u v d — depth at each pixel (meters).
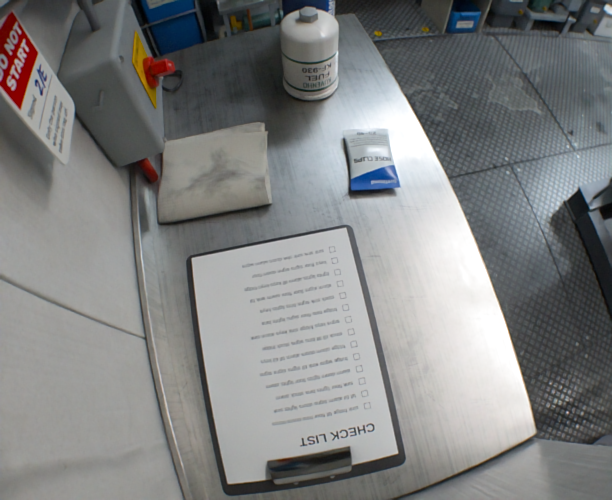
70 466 0.195
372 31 1.897
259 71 0.626
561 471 0.267
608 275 1.264
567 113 1.688
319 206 0.527
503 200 1.499
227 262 0.498
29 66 0.191
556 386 1.209
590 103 1.728
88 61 0.299
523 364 1.253
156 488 0.304
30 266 0.227
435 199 0.527
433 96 1.708
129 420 0.311
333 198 0.531
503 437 0.405
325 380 0.441
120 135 0.396
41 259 0.245
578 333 1.277
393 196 0.530
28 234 0.232
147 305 0.433
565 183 1.527
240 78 0.622
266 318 0.470
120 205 0.446
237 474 0.401
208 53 0.653
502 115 1.669
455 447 0.406
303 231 0.515
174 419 0.396
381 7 1.991
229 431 0.421
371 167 0.526
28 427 0.170
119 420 0.293
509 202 1.495
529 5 1.789
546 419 1.166
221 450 0.412
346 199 0.530
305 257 0.497
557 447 0.332
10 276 0.200
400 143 0.562
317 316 0.470
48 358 0.220
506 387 0.429
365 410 0.426
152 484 0.300
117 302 0.372
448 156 1.580
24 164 0.238
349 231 0.509
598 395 1.173
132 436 0.304
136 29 0.385
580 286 1.347
